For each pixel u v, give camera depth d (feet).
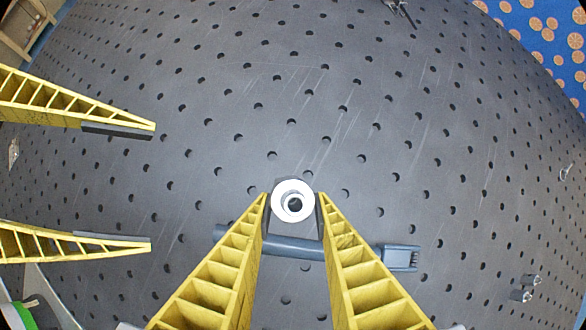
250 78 1.185
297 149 1.104
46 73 1.306
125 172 1.088
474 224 1.043
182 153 1.105
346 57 1.210
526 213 1.011
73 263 0.966
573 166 1.066
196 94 1.172
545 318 0.808
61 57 1.329
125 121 0.263
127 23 1.336
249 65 1.230
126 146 1.118
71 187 1.070
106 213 1.040
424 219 1.029
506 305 0.890
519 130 1.127
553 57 1.100
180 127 1.134
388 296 0.208
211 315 0.167
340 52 1.218
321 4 1.304
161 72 1.211
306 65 1.199
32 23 4.458
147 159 1.101
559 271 0.887
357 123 1.129
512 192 1.043
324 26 1.260
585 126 1.158
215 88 1.177
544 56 1.189
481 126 1.129
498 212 1.022
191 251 1.008
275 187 0.387
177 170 1.088
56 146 1.132
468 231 1.008
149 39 1.277
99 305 0.919
